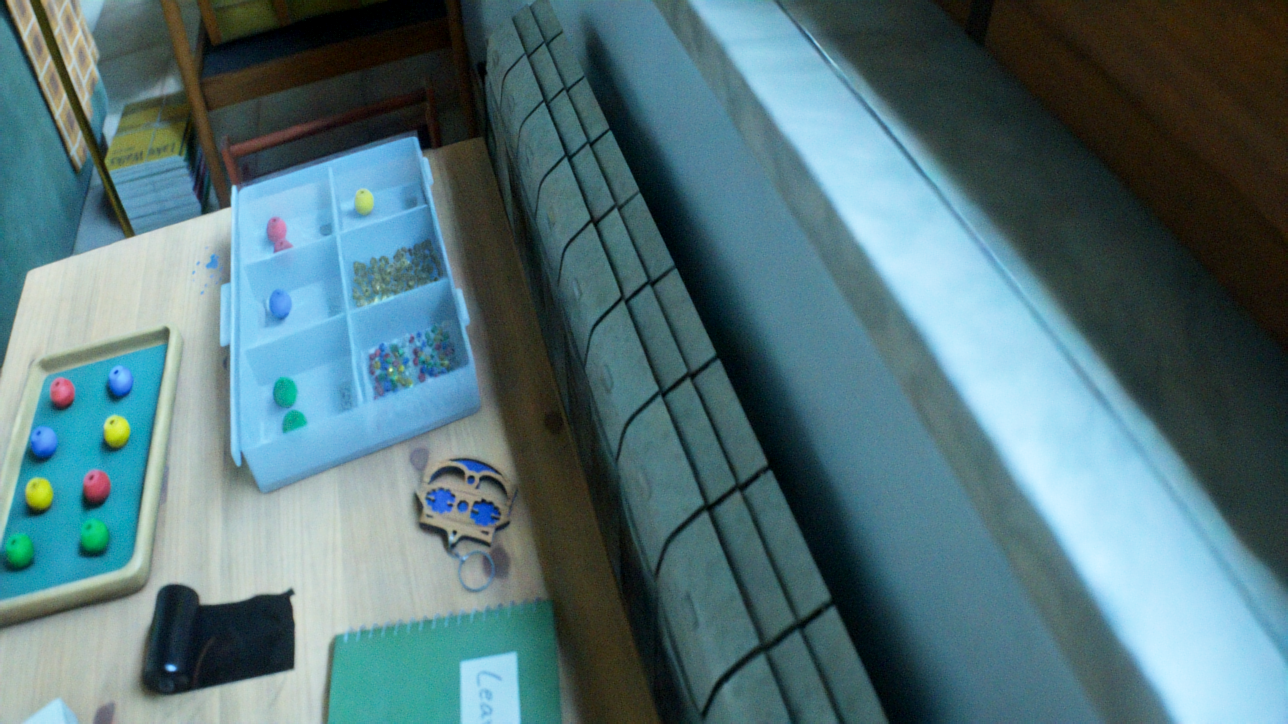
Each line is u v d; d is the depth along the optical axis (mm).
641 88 708
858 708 386
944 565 376
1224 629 207
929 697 412
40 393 597
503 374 621
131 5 2673
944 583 379
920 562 398
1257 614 211
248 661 475
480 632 481
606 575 516
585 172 667
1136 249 306
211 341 643
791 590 430
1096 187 331
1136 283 294
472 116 1945
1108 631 212
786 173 359
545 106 730
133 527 524
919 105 367
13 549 489
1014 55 379
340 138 2119
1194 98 274
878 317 305
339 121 1389
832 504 488
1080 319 282
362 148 1556
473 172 781
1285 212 246
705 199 604
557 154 689
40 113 1547
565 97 729
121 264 703
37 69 1544
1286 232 247
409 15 1883
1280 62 238
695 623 442
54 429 575
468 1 2008
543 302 773
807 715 393
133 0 2697
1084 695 292
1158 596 214
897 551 419
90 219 1925
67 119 1652
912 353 287
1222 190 283
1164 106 287
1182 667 201
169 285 685
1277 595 212
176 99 1938
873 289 305
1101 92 332
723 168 557
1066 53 347
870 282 306
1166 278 296
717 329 635
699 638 440
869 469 433
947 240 308
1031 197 326
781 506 455
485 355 633
